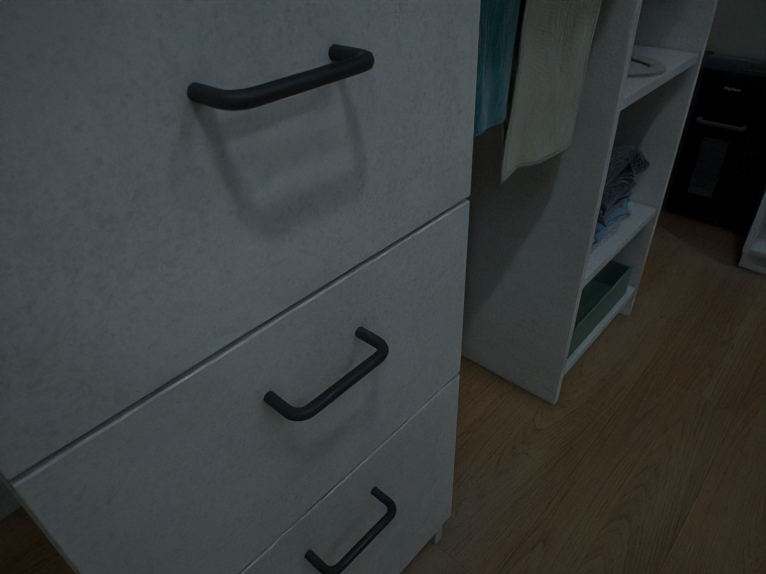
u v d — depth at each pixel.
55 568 0.875
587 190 0.839
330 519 0.543
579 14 0.635
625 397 1.121
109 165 0.251
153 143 0.263
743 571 0.822
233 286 0.335
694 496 0.930
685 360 1.200
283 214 0.343
